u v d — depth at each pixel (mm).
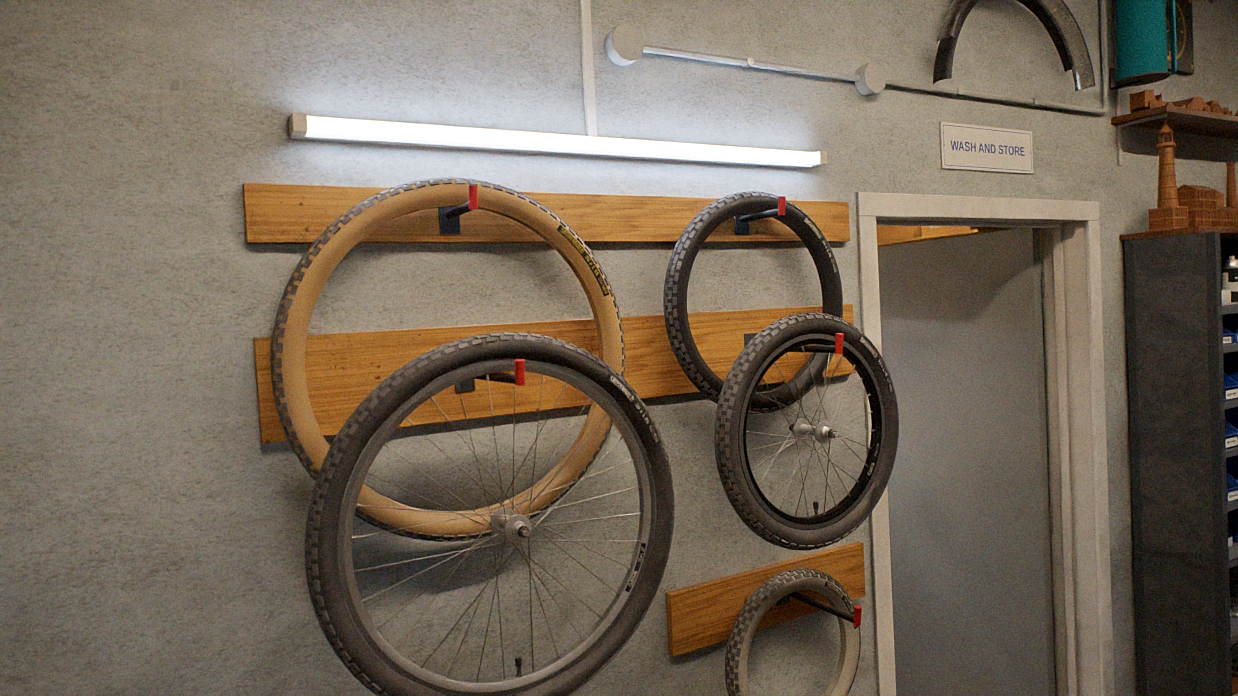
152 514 1269
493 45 1552
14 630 1182
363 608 1212
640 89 1719
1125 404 2676
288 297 1284
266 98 1350
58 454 1208
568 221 1610
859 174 2049
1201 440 2480
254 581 1344
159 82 1271
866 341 1731
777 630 1919
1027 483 2747
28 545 1190
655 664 1746
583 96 1650
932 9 2185
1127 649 2690
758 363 1583
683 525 1781
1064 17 2303
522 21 1582
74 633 1219
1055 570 2724
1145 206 2732
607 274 1681
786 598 1899
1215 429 2445
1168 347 2545
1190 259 2474
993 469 2864
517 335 1329
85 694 1226
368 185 1434
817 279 1978
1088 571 2624
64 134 1209
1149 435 2612
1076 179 2528
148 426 1266
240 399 1332
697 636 1775
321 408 1375
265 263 1350
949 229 5196
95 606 1232
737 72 1850
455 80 1514
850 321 2005
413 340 1454
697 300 1797
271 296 1355
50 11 1200
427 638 1492
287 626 1370
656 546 1461
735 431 1553
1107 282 2619
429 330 1469
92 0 1226
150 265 1266
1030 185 2409
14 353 1180
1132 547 2702
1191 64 2835
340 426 1391
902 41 2127
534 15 1595
